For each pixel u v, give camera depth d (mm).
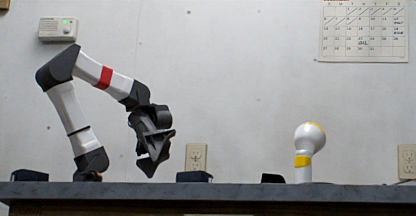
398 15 2527
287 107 2472
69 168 2484
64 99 2111
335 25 2539
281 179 2158
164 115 2291
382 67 2480
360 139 2415
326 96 2470
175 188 1780
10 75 2605
